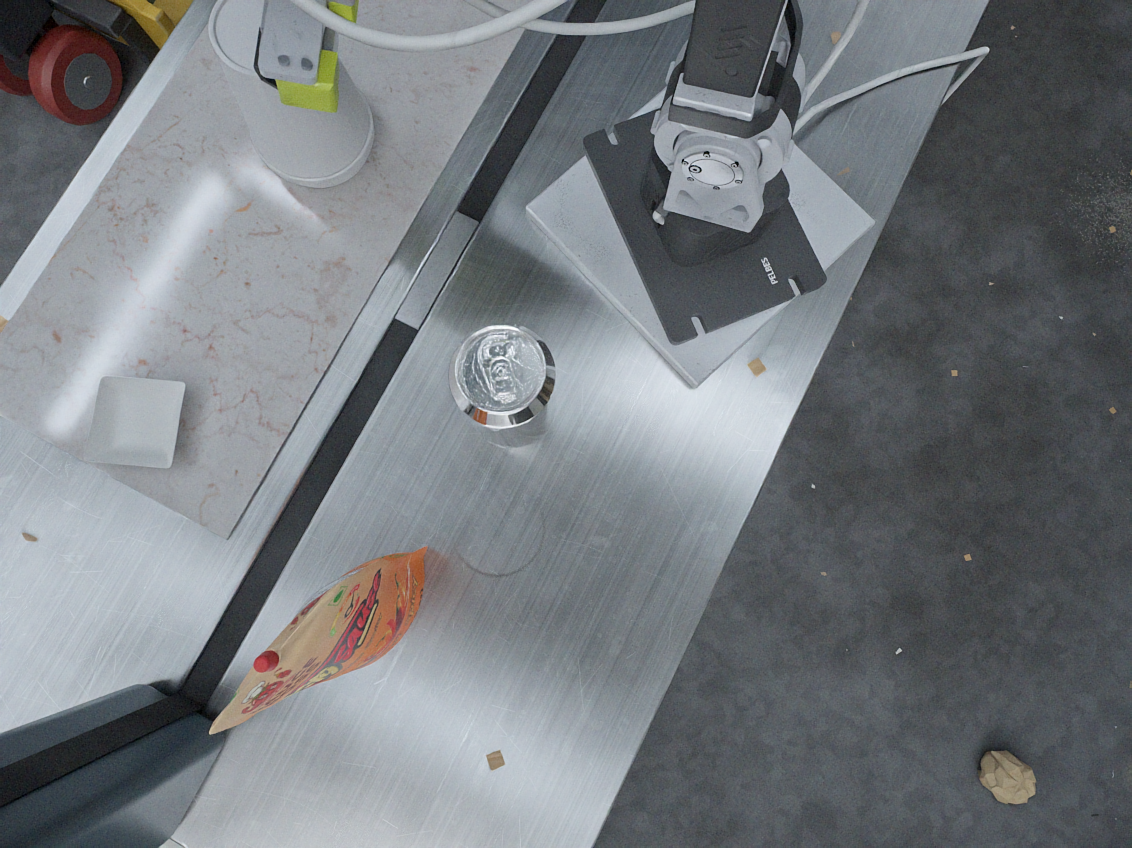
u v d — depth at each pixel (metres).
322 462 0.533
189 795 0.468
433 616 0.510
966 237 1.403
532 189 0.564
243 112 0.481
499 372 0.413
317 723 0.498
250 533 0.520
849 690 1.263
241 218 0.558
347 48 0.582
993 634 1.279
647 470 0.527
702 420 0.534
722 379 0.539
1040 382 1.355
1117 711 1.257
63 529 0.521
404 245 0.557
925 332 1.371
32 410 0.533
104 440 0.522
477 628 0.509
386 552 0.518
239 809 0.489
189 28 0.588
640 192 0.539
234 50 0.427
